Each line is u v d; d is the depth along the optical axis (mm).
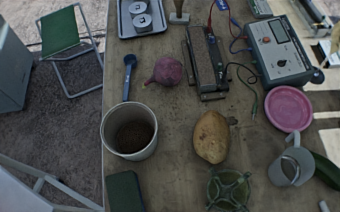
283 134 527
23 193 536
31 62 1620
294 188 469
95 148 1376
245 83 590
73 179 1295
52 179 1094
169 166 512
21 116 1509
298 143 426
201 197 477
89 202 1038
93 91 1560
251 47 615
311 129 527
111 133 517
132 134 534
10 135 1446
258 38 602
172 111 572
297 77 529
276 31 592
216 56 610
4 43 1293
